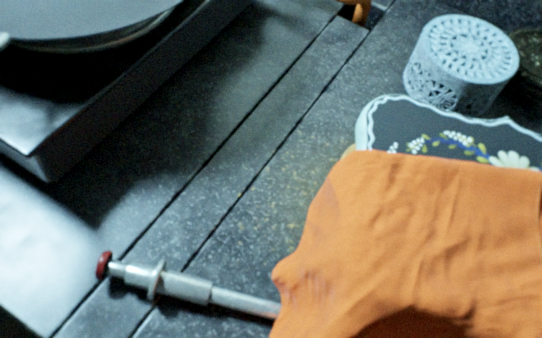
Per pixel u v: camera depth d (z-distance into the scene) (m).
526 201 0.347
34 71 0.396
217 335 0.367
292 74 0.529
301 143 0.477
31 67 0.398
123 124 0.470
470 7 0.609
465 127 0.385
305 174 0.457
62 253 0.392
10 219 0.404
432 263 0.310
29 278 0.378
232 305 0.365
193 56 0.531
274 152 0.470
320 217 0.370
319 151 0.473
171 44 0.457
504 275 0.314
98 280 0.383
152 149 0.457
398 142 0.366
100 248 0.397
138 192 0.430
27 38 0.342
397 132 0.371
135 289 0.381
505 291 0.307
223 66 0.526
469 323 0.299
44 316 0.363
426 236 0.320
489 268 0.315
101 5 0.382
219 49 0.541
